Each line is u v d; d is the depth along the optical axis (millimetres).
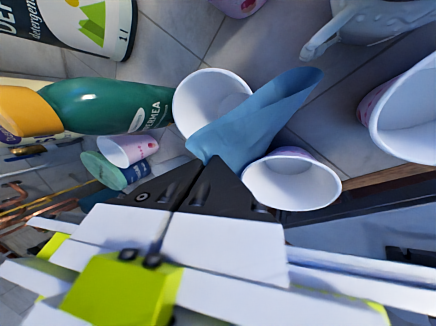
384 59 115
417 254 211
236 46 153
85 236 58
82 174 716
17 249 753
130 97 118
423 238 203
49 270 54
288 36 131
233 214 53
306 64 137
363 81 127
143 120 148
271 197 171
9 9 119
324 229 274
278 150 166
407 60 111
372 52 116
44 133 97
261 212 53
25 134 89
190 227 52
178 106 142
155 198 69
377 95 93
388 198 219
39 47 255
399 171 152
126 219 60
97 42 174
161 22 171
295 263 51
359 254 272
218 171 84
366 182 173
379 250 247
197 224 52
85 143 505
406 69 113
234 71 167
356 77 127
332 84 137
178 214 56
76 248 55
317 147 176
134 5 166
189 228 51
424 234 199
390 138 114
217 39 156
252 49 148
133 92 120
